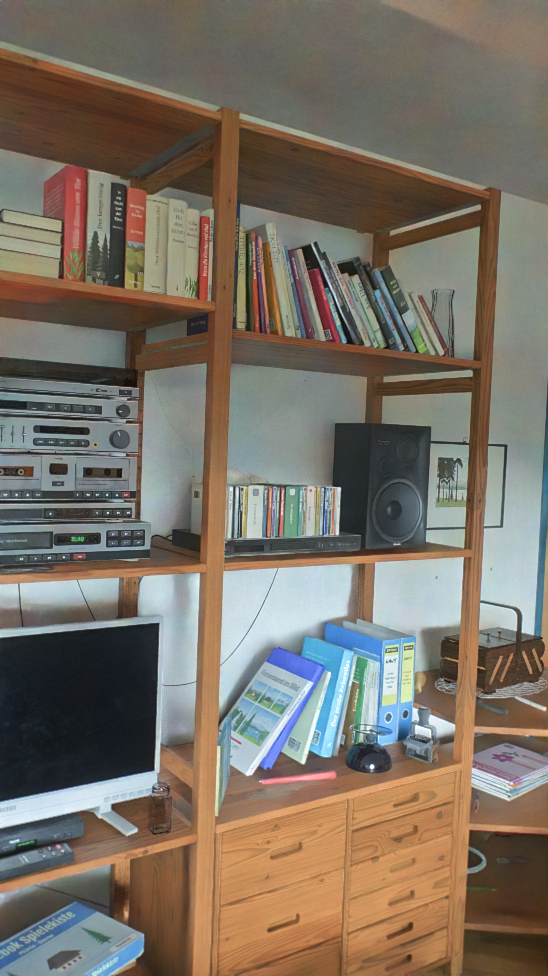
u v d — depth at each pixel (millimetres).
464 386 2375
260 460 2623
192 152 1955
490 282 2299
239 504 1975
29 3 1921
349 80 2257
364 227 2614
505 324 3210
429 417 3017
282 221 2614
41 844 1787
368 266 2076
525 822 2433
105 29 2029
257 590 2647
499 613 3294
